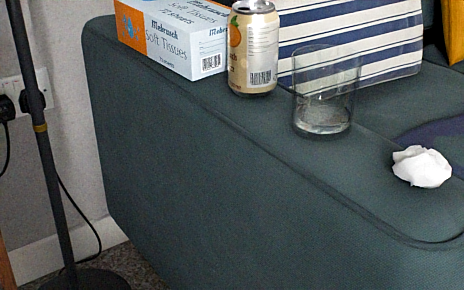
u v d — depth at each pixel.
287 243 0.640
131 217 1.110
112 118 1.021
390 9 0.993
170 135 0.825
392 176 0.560
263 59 0.686
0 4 0.994
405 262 0.495
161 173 0.899
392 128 0.951
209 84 0.761
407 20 1.028
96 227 1.314
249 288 0.758
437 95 1.055
